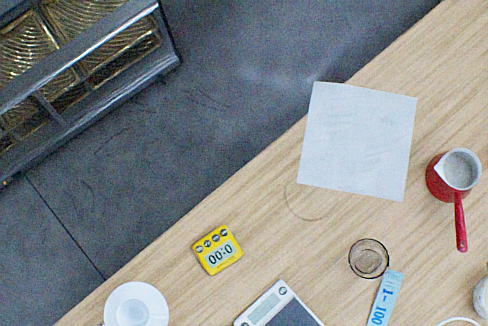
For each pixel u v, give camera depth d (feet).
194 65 8.434
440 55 5.201
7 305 8.016
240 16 8.524
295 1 8.550
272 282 4.958
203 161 8.259
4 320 7.990
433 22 5.240
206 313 4.928
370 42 8.466
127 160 8.266
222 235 4.939
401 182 5.055
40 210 8.183
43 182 8.233
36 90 6.940
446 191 4.868
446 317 4.910
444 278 4.952
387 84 5.168
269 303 4.885
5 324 7.983
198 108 8.354
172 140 8.298
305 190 5.054
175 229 5.018
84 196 8.205
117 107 8.363
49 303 8.019
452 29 5.232
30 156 7.985
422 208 5.029
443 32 5.228
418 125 5.121
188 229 5.017
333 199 5.043
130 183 8.225
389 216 5.022
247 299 4.941
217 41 8.478
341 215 5.026
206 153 8.273
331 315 4.920
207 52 8.457
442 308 4.920
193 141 8.295
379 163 5.077
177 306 4.936
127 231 8.141
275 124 8.320
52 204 8.193
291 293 4.897
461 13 5.251
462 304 4.923
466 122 5.122
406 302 4.929
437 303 4.926
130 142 8.298
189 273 4.971
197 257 4.987
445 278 4.952
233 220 5.025
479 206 5.028
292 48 8.459
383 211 5.028
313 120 5.127
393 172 5.066
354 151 5.091
